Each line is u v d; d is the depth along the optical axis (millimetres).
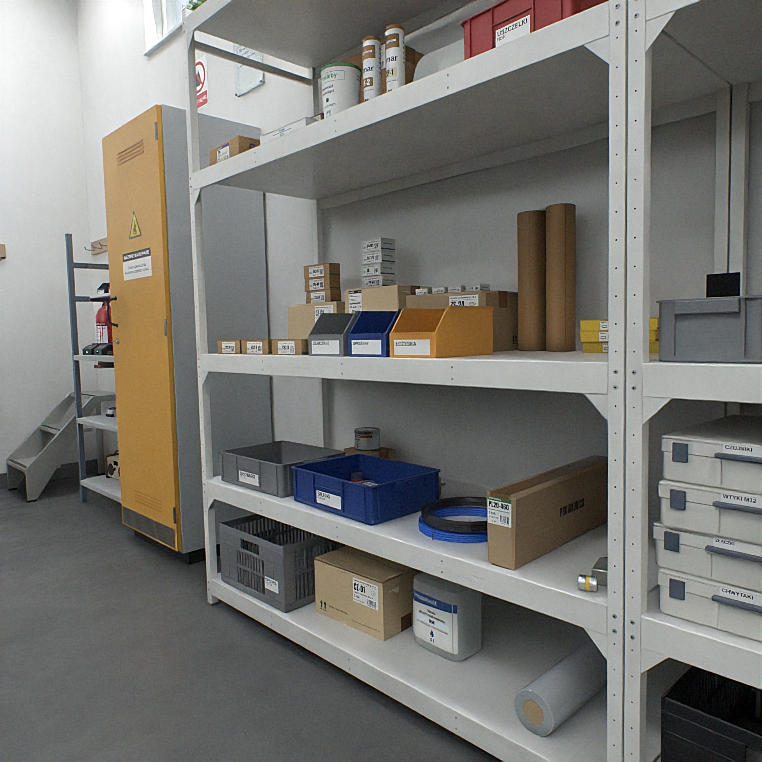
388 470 2031
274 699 1701
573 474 1539
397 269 2341
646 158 1079
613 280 1125
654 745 1331
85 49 4368
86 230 4537
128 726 1597
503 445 2049
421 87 1418
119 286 2924
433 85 1392
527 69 1341
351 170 2140
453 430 2198
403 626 1867
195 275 2229
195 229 2210
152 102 3688
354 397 2565
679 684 1181
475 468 2139
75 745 1527
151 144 2588
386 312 1791
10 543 3061
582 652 1527
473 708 1476
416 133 1757
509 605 2022
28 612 2280
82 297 3750
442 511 1752
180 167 2614
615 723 1180
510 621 1911
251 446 2342
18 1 4182
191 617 2209
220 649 1979
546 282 1729
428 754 1466
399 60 1649
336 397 2649
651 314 1675
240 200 2819
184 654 1953
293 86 2717
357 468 2135
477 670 1640
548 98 1512
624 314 1117
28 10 4226
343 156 1969
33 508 3688
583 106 1572
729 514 1041
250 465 2108
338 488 1783
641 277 1089
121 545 2994
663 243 1640
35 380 4338
